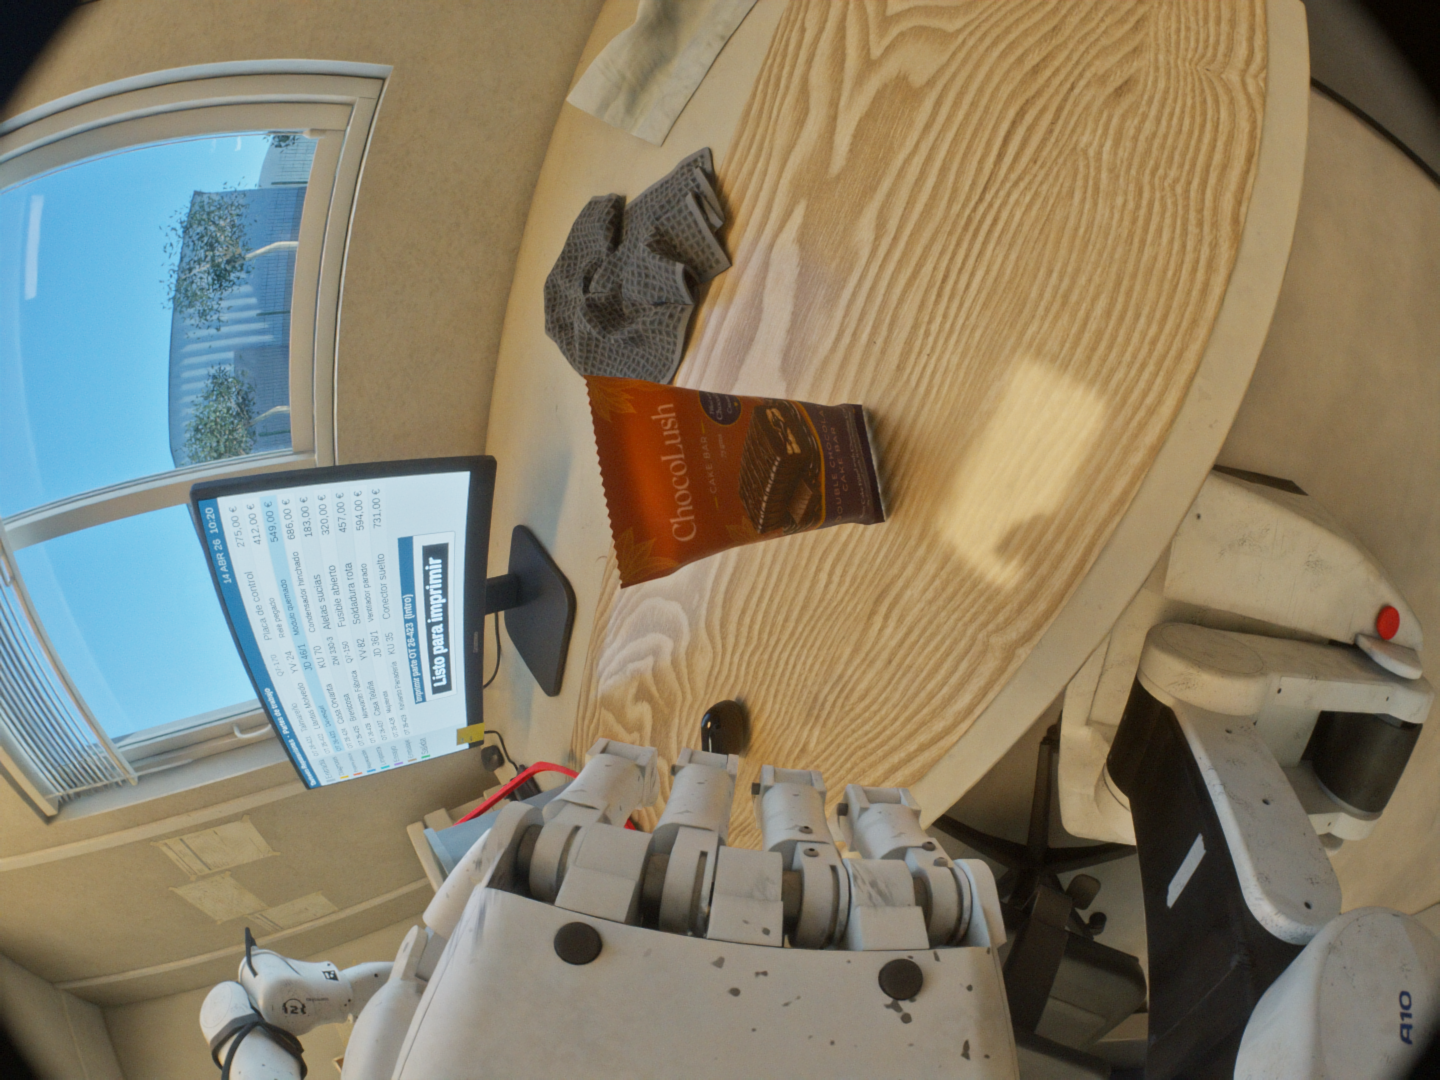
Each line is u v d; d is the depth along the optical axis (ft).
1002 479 0.809
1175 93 0.323
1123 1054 1.971
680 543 0.589
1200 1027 0.283
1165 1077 0.271
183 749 1.856
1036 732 2.953
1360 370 0.923
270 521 1.093
